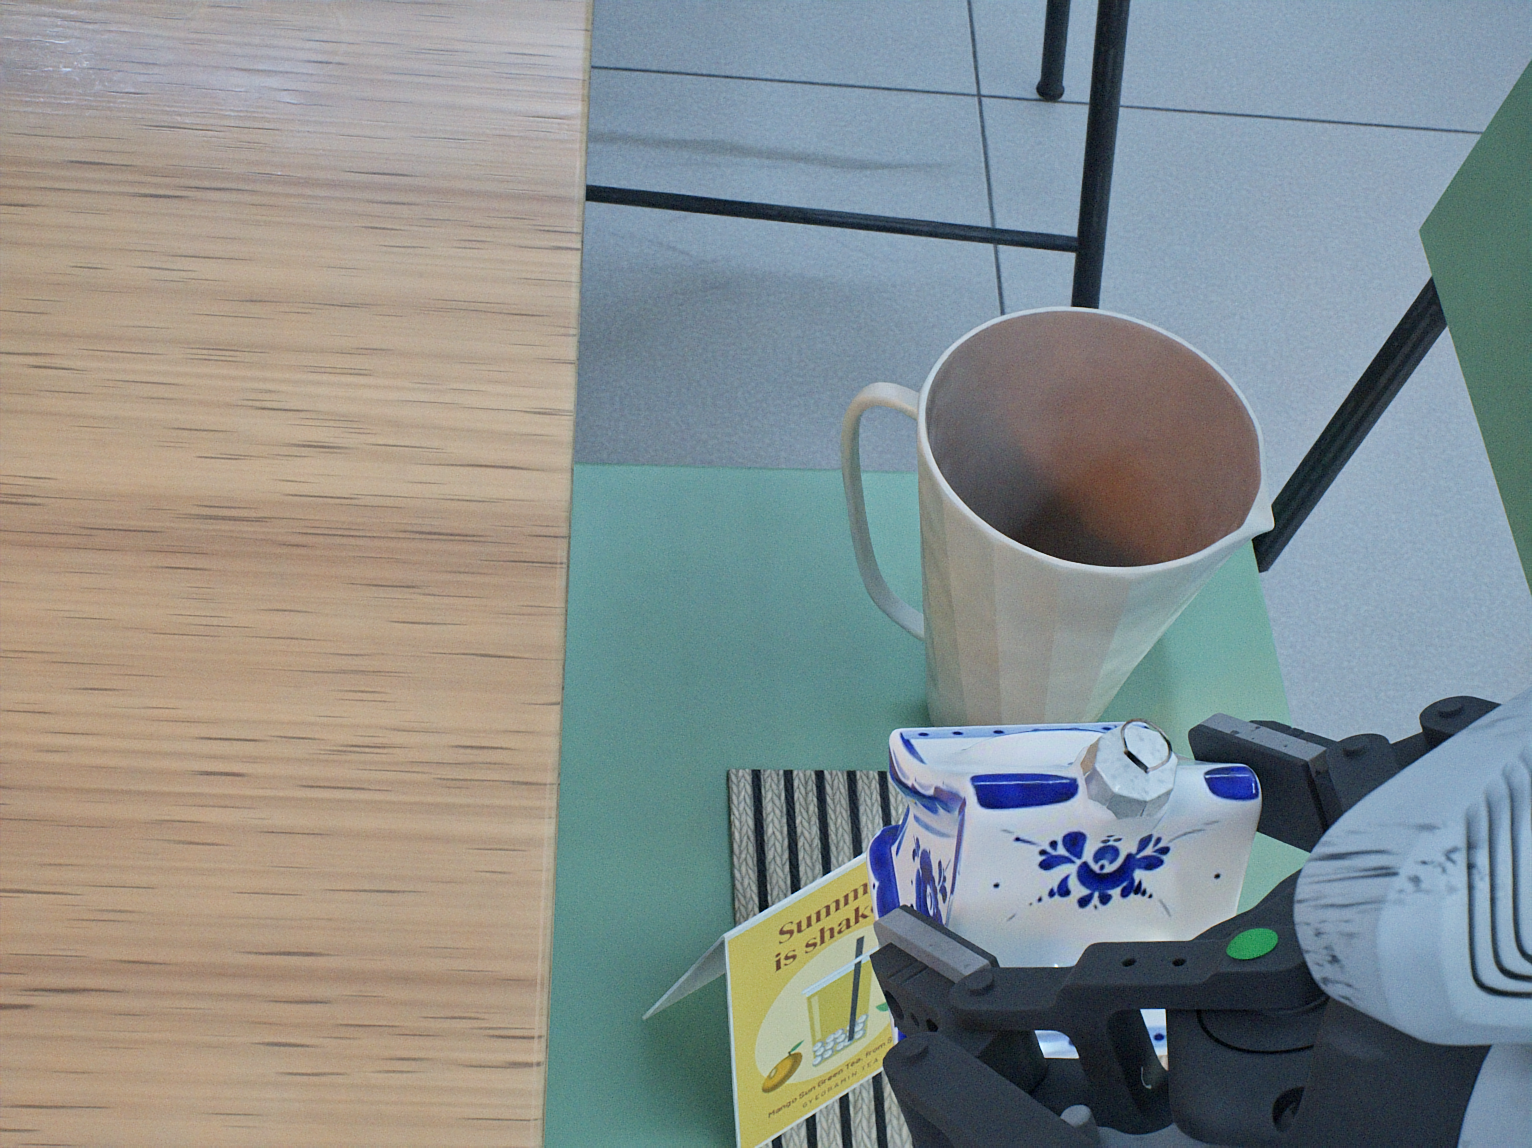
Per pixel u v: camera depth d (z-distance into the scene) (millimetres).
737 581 1029
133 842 605
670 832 947
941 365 866
